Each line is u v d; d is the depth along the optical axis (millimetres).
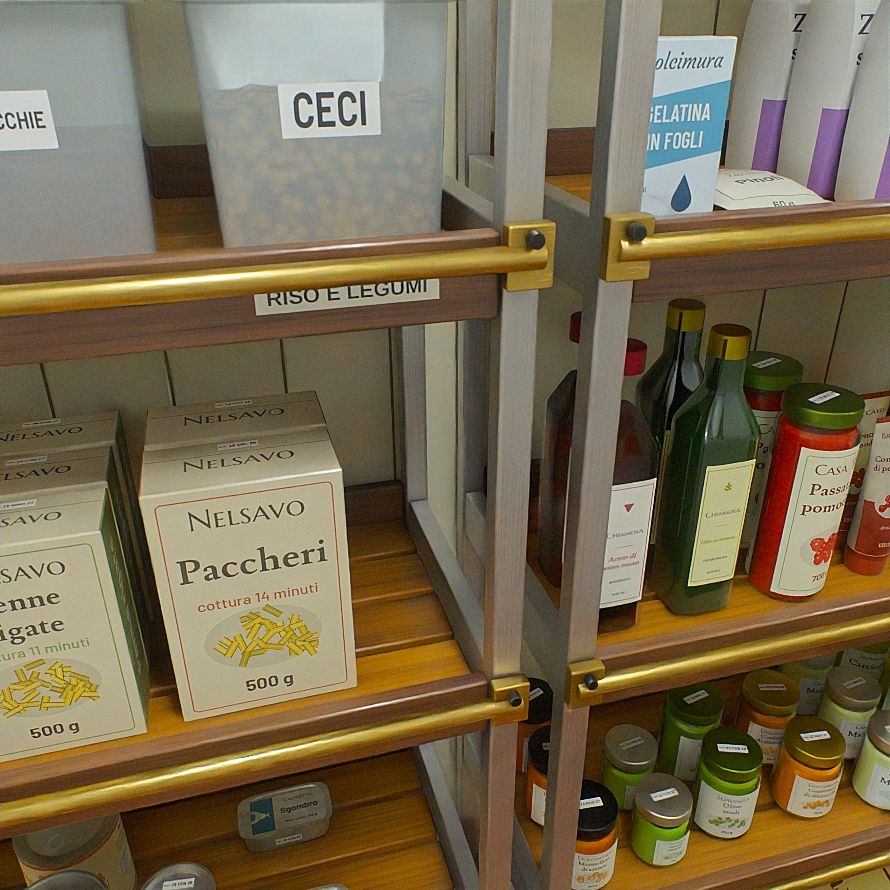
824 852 936
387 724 638
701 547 738
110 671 622
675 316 733
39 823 610
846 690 1043
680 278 551
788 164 717
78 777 601
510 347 535
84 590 586
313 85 493
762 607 789
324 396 867
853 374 1050
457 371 896
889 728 989
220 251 469
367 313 503
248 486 588
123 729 650
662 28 792
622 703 1167
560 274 596
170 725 665
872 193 632
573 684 673
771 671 1073
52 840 853
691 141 569
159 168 708
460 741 1118
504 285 505
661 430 760
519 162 483
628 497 682
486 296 519
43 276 445
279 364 838
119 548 640
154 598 804
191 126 720
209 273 449
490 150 777
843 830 988
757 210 551
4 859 962
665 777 952
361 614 784
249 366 831
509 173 484
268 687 674
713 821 962
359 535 900
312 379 855
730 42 546
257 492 592
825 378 1041
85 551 573
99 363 789
